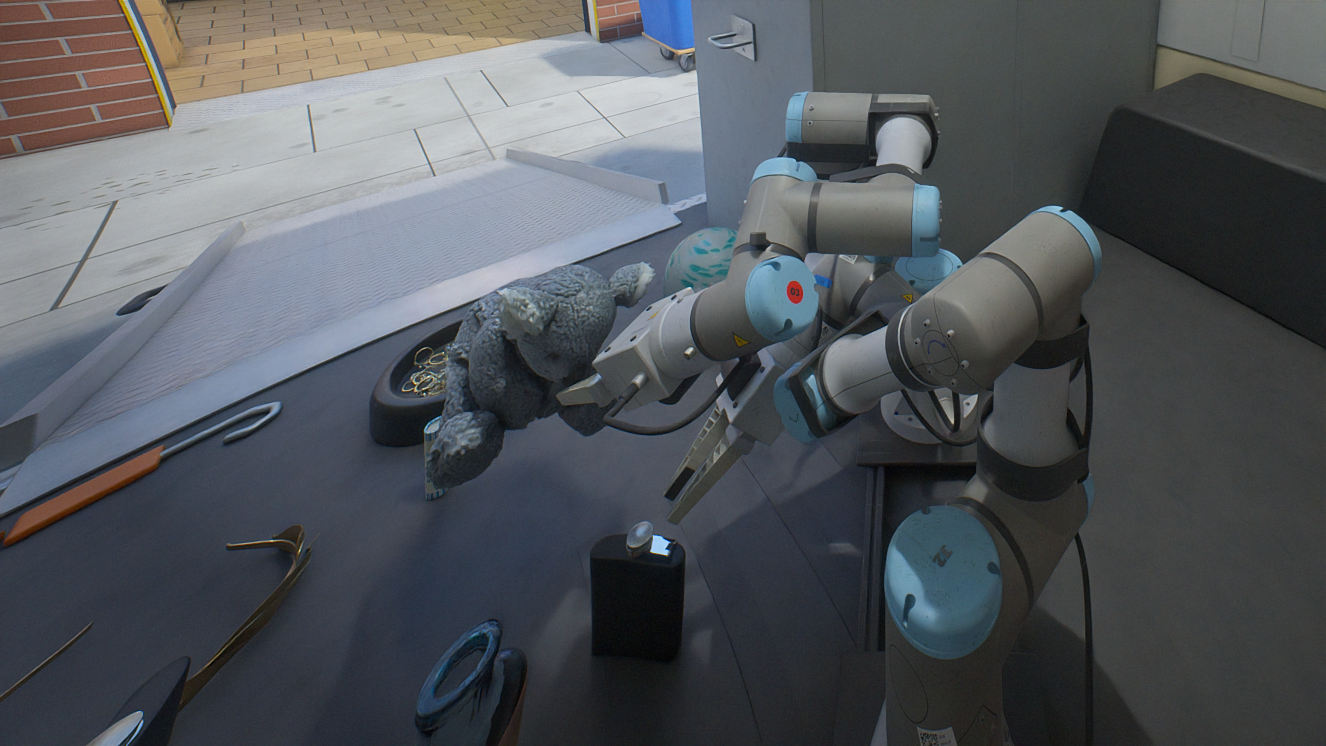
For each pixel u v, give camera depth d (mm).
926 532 613
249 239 2373
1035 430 636
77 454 1104
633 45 4333
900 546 603
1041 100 1370
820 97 890
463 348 798
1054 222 630
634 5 4462
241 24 4805
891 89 1131
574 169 2109
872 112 854
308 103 3576
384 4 5222
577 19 4846
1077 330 616
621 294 778
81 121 3312
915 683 570
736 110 1252
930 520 622
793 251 654
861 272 787
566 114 3407
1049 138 1408
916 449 934
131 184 2974
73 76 3274
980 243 1340
